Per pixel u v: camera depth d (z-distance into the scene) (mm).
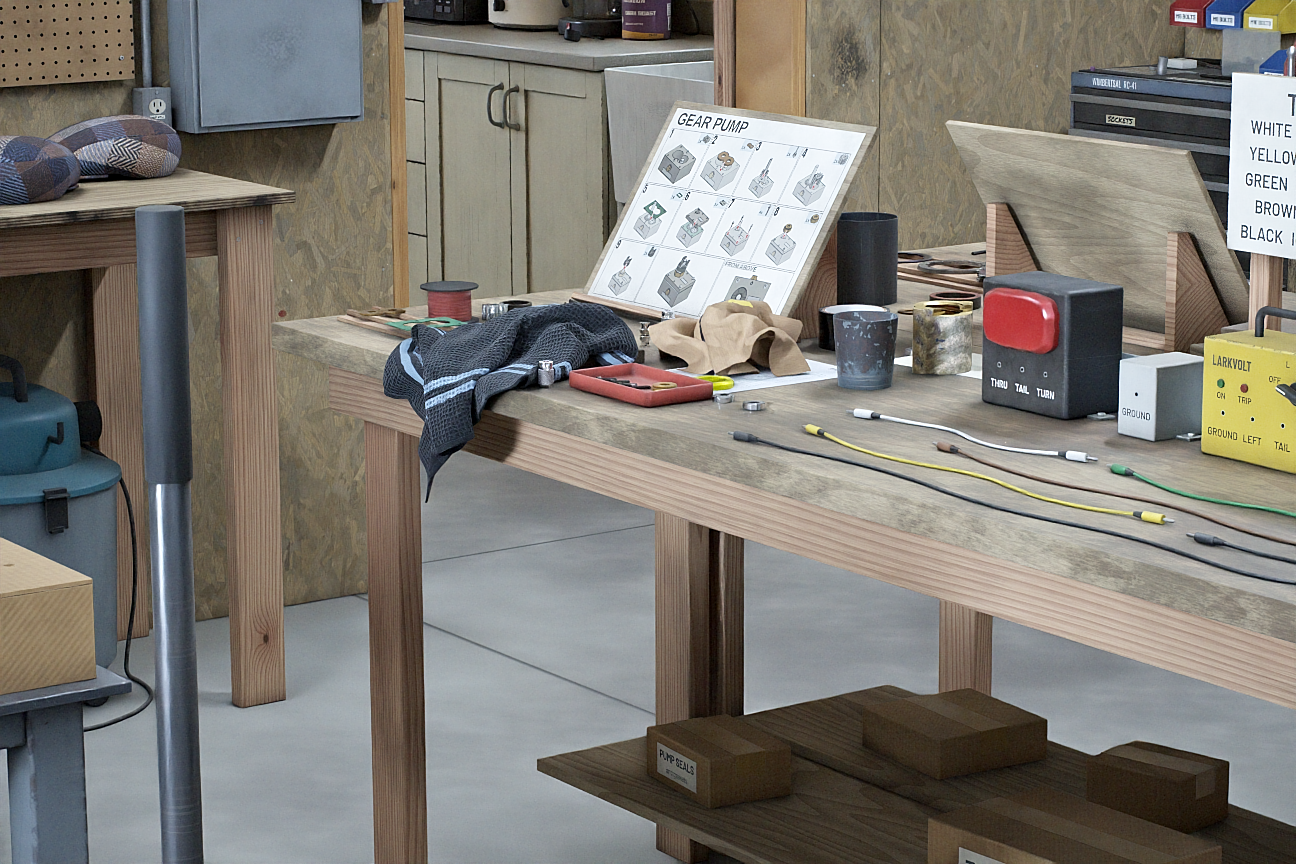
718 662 4759
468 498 7209
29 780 2635
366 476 4432
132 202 5317
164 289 2301
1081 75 7054
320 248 6186
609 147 8038
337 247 6208
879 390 3872
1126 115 6955
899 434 3613
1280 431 3404
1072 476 3392
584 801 5071
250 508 5532
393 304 6302
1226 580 2951
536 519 7002
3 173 5264
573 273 8215
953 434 3611
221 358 5490
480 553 6697
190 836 2386
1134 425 3586
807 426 3621
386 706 4463
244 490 5519
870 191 6959
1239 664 3028
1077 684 5711
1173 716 5514
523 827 4947
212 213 5441
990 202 4310
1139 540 3099
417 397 4078
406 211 6285
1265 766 5233
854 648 5954
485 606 6268
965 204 7123
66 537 5430
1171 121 6845
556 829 4937
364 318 4358
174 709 2364
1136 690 5672
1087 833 3861
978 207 7147
